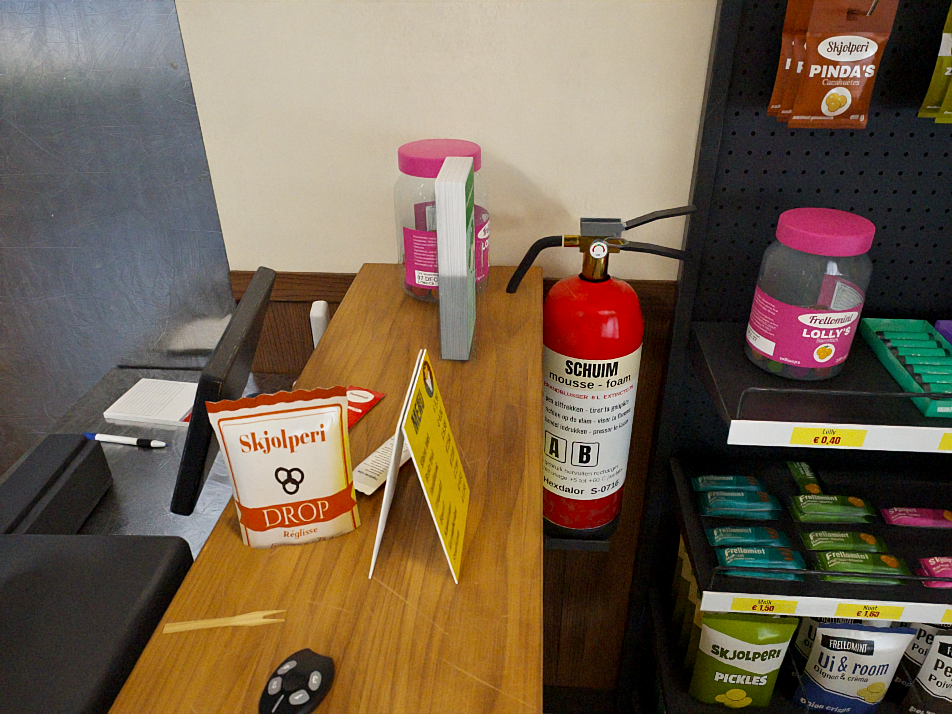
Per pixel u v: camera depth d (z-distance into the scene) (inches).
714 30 34.12
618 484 43.07
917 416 33.10
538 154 39.04
